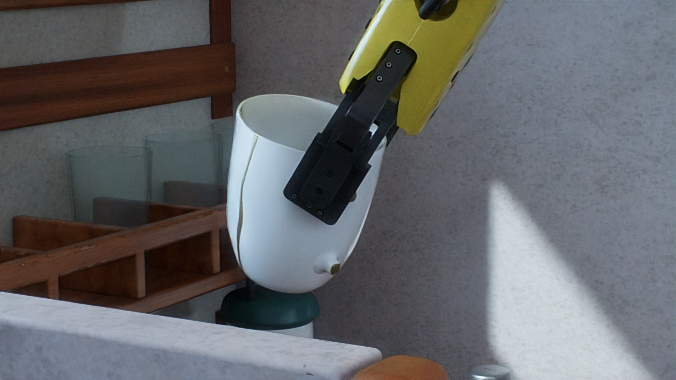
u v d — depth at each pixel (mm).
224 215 1310
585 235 1363
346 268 1496
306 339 504
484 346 1431
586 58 1338
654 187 1324
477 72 1393
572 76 1347
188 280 1282
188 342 501
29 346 533
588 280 1368
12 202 1274
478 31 739
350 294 1498
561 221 1373
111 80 1359
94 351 518
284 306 1326
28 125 1274
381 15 743
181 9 1451
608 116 1336
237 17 1517
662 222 1325
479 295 1426
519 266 1401
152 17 1414
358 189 814
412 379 465
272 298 1338
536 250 1390
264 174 805
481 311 1427
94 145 1358
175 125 1457
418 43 741
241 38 1518
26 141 1282
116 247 1188
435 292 1449
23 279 1100
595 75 1336
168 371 503
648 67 1311
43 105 1285
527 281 1399
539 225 1384
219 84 1501
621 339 1360
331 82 1473
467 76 1399
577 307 1377
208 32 1491
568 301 1381
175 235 1252
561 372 1395
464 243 1426
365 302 1490
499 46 1378
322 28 1469
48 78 1288
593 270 1364
